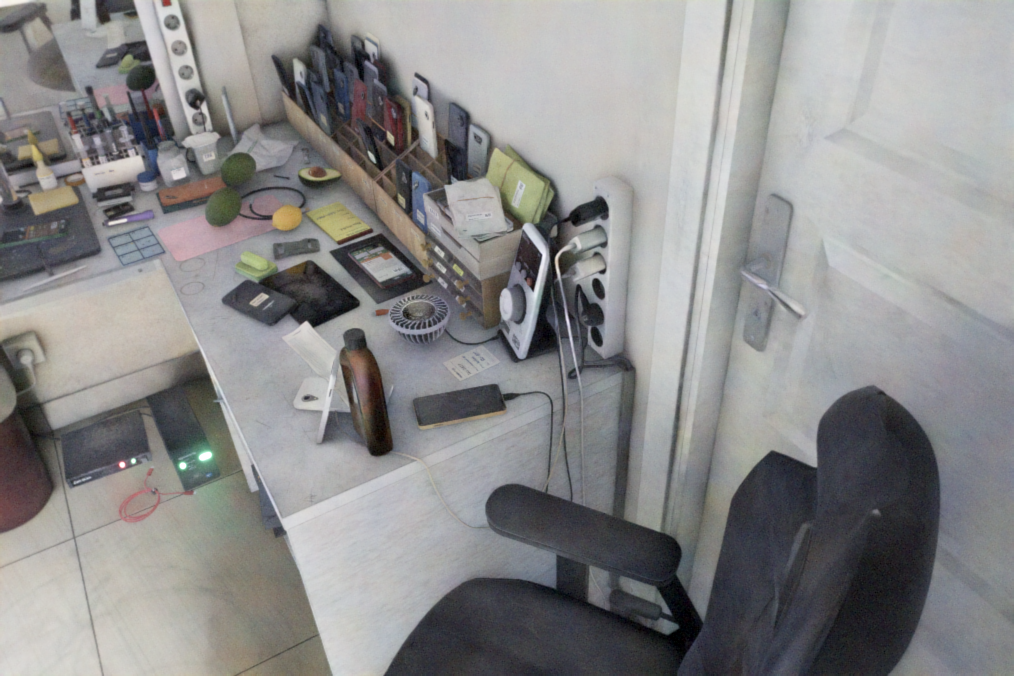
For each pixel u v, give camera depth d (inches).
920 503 22.27
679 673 46.68
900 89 34.05
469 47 61.50
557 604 51.58
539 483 58.31
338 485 49.11
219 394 76.17
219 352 59.41
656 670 48.22
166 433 87.13
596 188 49.71
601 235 50.36
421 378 56.42
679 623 50.62
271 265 67.00
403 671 50.44
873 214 37.28
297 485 49.22
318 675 71.34
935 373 37.44
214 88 85.09
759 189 43.09
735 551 38.77
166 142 78.74
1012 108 30.32
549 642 50.38
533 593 52.28
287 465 50.52
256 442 52.16
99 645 74.34
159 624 75.81
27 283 67.32
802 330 44.47
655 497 58.99
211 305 64.00
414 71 72.24
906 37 33.02
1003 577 38.05
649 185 47.68
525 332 55.59
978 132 31.77
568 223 57.56
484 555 59.59
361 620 56.22
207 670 72.06
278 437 52.44
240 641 74.15
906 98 33.95
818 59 36.99
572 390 54.94
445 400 54.05
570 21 48.95
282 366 57.93
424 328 58.02
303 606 76.76
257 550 81.96
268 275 66.60
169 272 67.87
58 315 89.91
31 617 76.88
